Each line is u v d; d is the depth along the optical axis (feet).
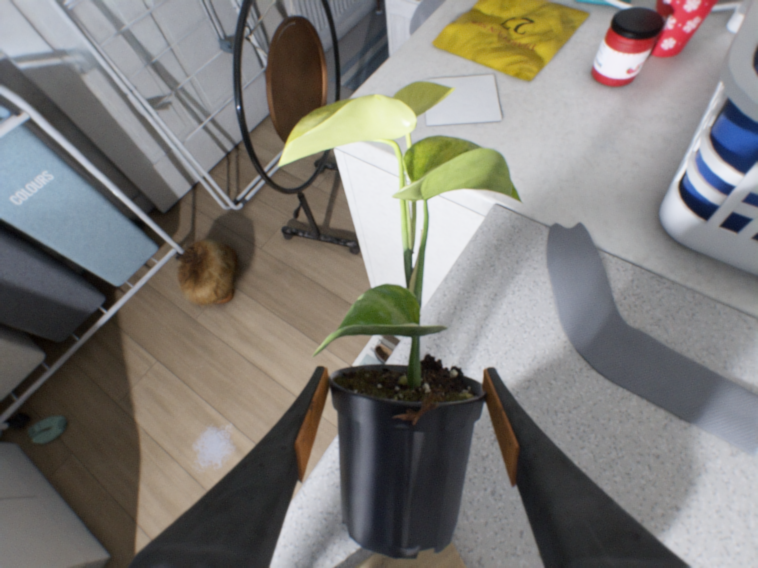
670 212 1.398
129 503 3.920
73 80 4.008
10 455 4.056
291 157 0.499
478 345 1.343
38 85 3.792
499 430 0.383
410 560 1.046
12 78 3.840
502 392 0.407
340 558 1.097
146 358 4.639
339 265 4.993
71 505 3.962
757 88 0.902
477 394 0.479
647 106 1.789
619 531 0.248
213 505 0.274
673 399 1.196
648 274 1.407
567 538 0.247
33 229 3.566
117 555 3.718
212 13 4.827
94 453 4.181
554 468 0.301
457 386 0.497
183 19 4.652
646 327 1.319
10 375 4.040
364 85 2.044
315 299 4.797
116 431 4.269
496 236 1.540
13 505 3.461
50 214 3.624
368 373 0.523
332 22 4.065
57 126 4.333
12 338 4.041
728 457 1.123
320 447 3.999
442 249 2.193
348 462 0.425
